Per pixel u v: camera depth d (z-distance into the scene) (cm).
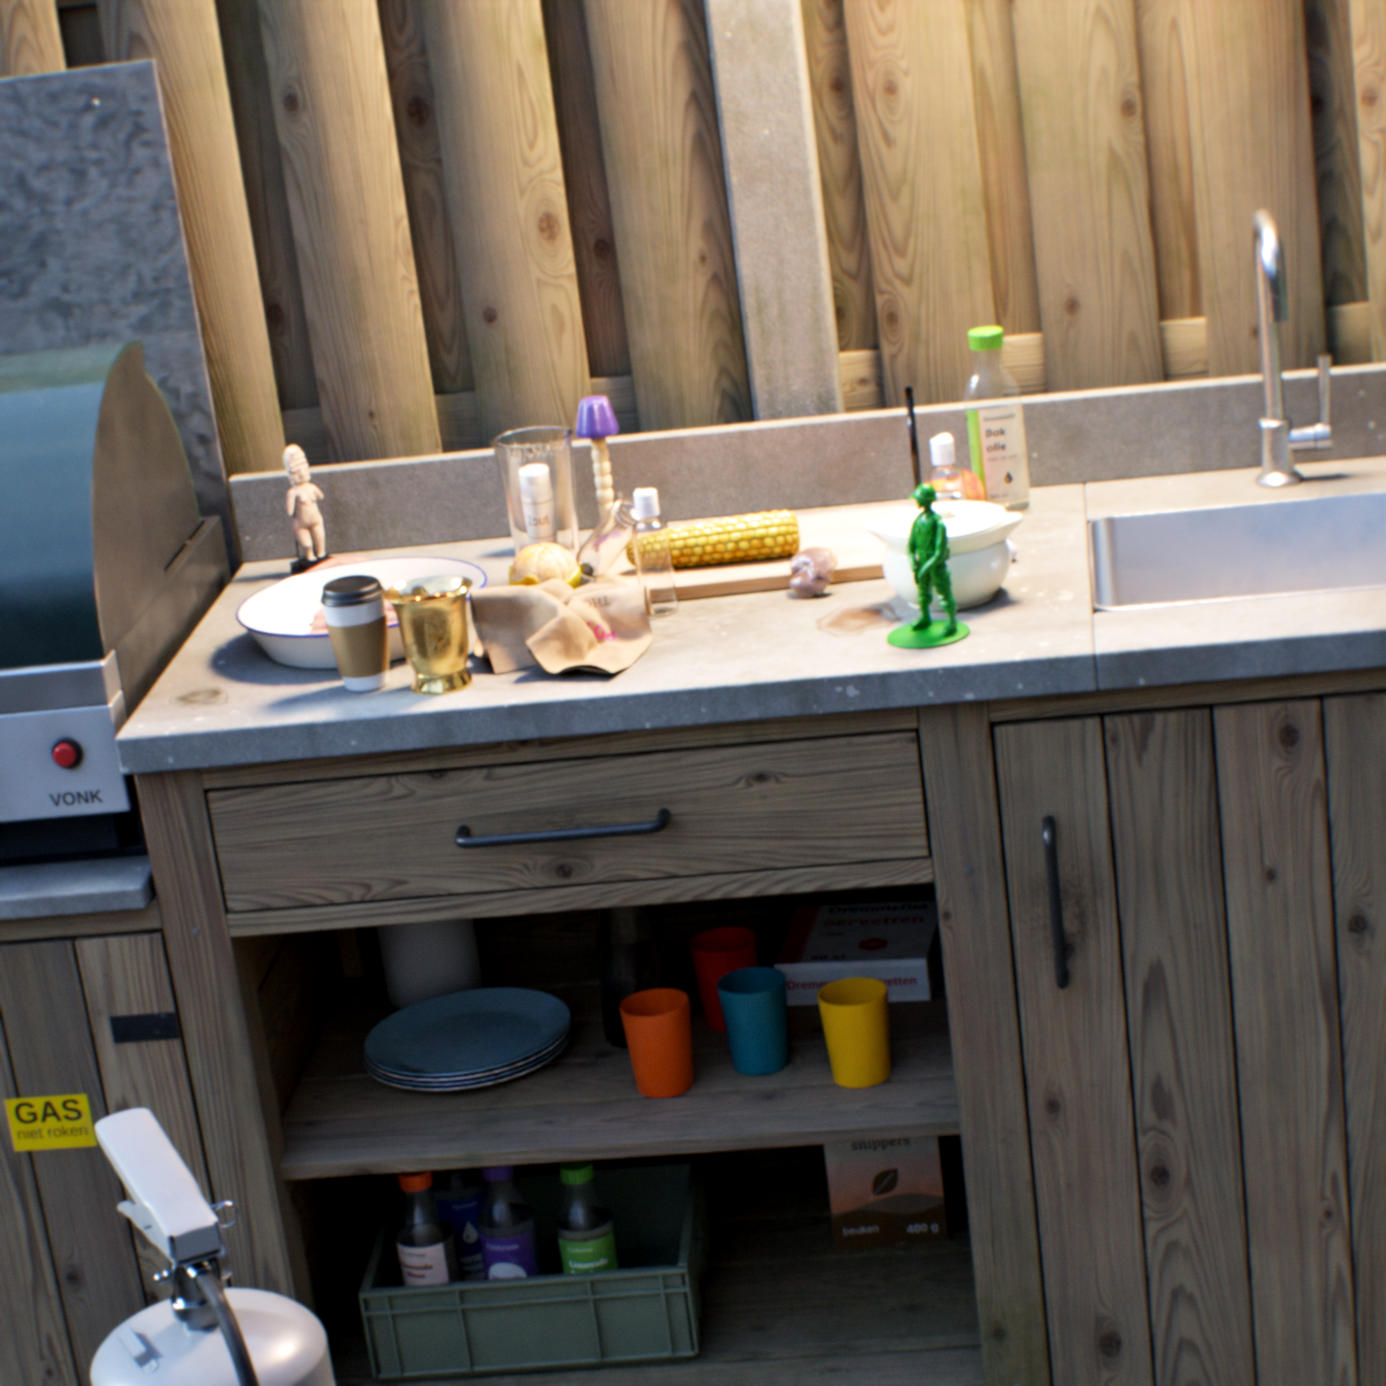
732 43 371.1
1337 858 330.9
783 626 344.2
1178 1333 352.0
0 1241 364.4
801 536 367.6
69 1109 357.4
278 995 375.4
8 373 354.0
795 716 329.9
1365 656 320.8
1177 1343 352.4
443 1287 372.0
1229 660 322.5
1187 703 327.1
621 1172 393.8
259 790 341.7
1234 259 375.9
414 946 391.7
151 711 345.6
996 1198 348.8
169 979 350.8
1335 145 373.0
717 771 335.2
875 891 399.3
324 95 381.1
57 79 376.6
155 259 382.9
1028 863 334.9
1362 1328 349.2
